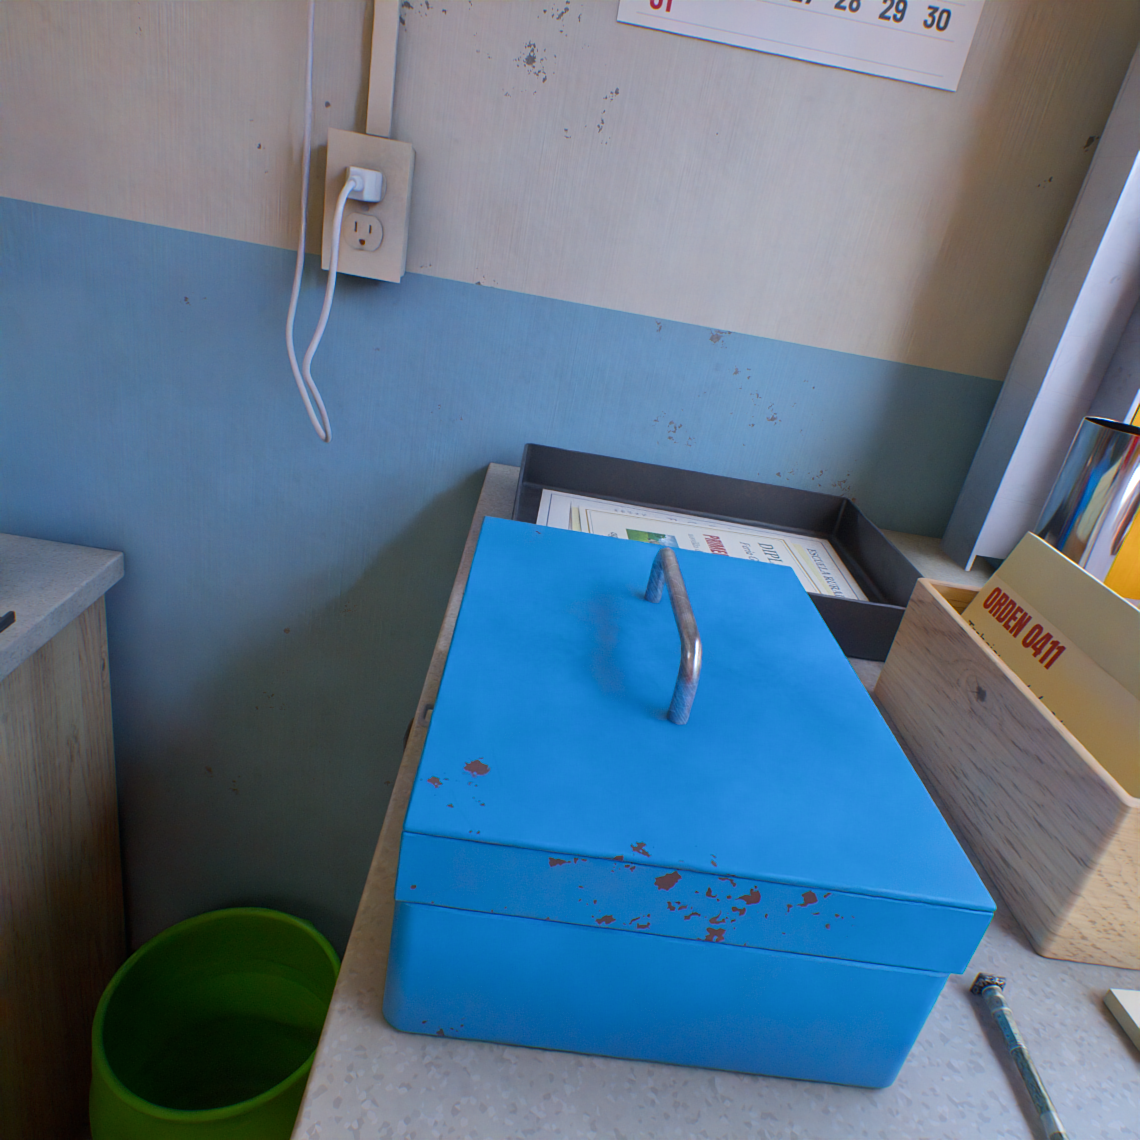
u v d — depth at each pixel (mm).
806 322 789
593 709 303
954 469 849
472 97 713
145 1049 1003
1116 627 397
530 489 779
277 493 862
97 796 950
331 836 1054
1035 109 715
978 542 716
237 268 771
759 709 323
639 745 287
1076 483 579
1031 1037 313
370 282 775
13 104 715
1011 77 705
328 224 720
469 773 258
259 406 824
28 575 809
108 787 975
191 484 858
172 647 939
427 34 694
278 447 841
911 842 265
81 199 746
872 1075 277
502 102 714
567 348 800
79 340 798
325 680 956
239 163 734
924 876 252
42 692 797
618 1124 256
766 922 248
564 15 688
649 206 747
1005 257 765
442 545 886
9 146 728
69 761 871
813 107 715
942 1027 311
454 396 819
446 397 819
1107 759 373
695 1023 266
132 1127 793
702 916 247
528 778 261
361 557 892
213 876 1083
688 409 824
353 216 715
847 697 344
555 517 715
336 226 633
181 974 1011
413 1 685
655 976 258
